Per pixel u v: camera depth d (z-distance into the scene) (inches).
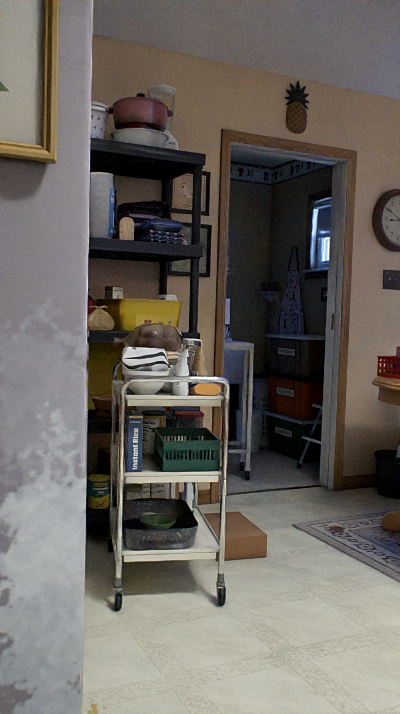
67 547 41.98
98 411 122.40
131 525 107.64
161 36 132.34
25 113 38.51
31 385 40.26
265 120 147.19
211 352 145.88
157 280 139.27
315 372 193.49
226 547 113.56
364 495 159.12
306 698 73.27
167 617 91.89
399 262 166.16
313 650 83.94
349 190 157.53
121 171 132.93
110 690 73.70
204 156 121.60
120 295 126.05
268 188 238.46
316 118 152.73
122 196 134.71
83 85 40.24
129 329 120.24
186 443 95.65
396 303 166.74
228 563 112.68
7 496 40.17
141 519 102.13
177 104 138.20
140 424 95.51
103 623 89.56
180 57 137.70
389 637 87.99
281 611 94.83
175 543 97.03
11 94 38.10
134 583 103.15
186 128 139.45
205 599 98.09
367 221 161.04
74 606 42.47
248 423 168.82
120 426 92.40
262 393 213.60
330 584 105.02
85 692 73.17
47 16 38.33
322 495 158.00
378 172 161.32
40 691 41.94
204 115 140.95
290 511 144.12
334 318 161.60
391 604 98.27
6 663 40.89
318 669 79.42
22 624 41.13
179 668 78.72
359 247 160.61
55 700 42.41
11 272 39.28
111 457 115.64
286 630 89.10
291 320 223.93
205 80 140.44
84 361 41.66
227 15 128.71
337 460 162.03
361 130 158.28
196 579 105.44
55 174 39.93
